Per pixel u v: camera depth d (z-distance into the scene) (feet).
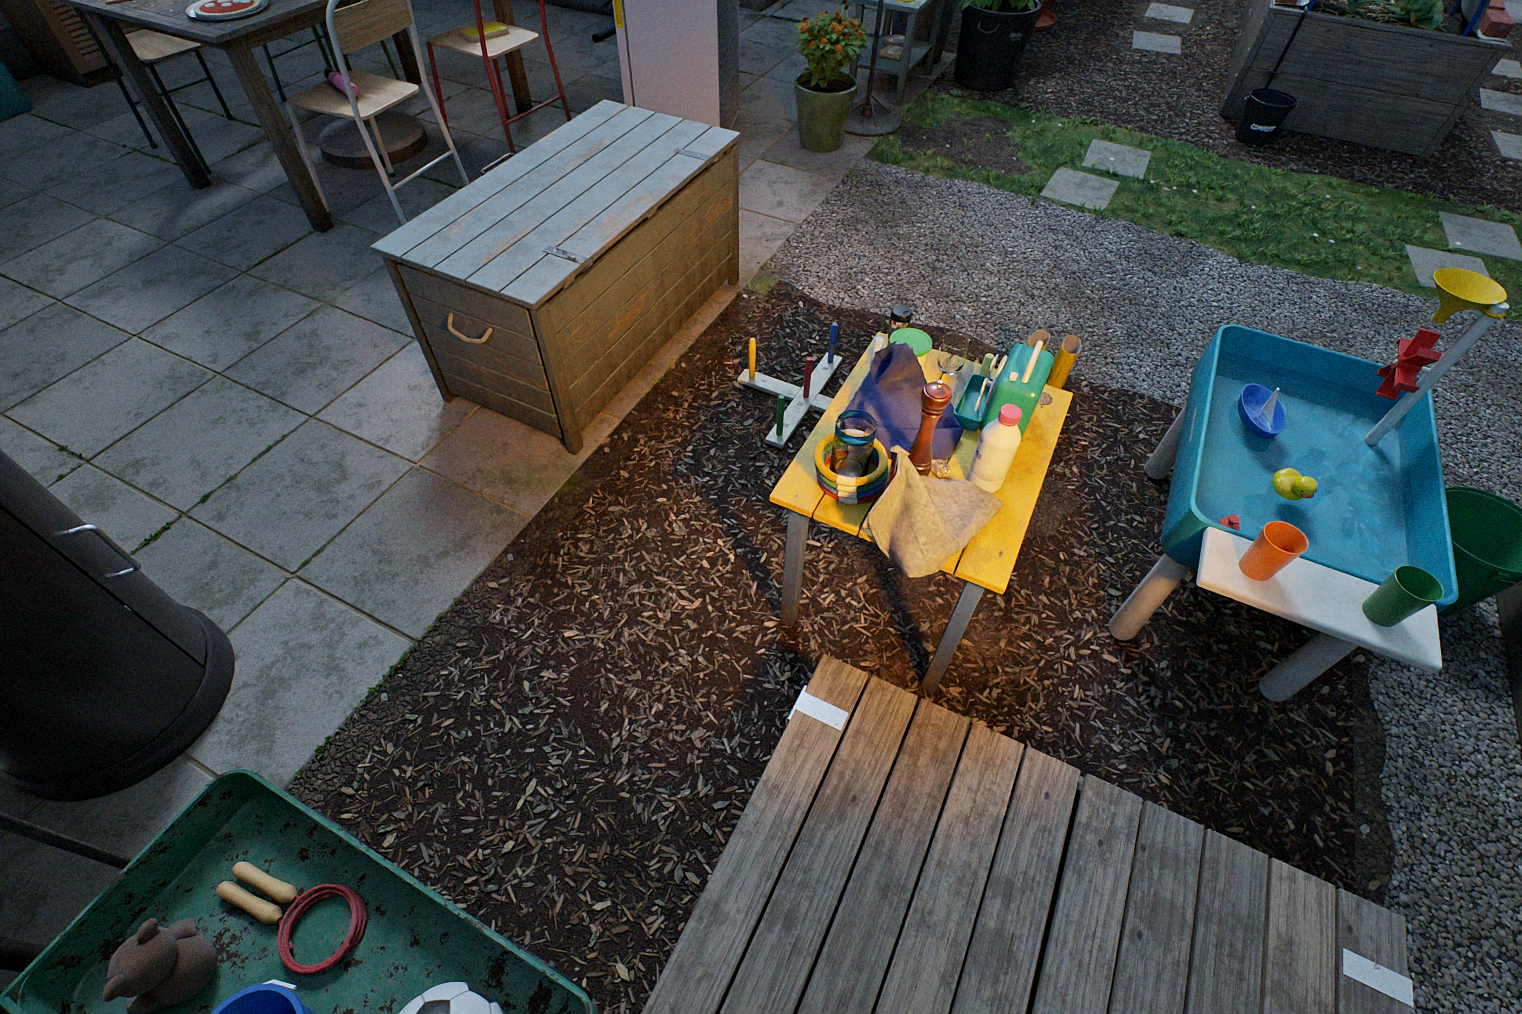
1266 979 3.743
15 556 3.969
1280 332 8.673
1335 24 11.145
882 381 5.282
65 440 7.203
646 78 10.585
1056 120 12.375
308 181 9.257
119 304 8.639
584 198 6.820
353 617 5.982
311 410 7.536
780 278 9.209
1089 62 14.105
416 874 4.769
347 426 7.396
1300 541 4.213
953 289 9.119
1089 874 4.048
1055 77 13.589
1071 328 8.648
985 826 4.203
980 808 4.267
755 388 7.857
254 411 7.513
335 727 5.388
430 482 6.932
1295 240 10.026
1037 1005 3.656
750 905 3.922
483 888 4.710
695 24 9.928
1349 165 11.513
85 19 9.793
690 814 5.042
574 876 4.779
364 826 4.953
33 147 11.162
